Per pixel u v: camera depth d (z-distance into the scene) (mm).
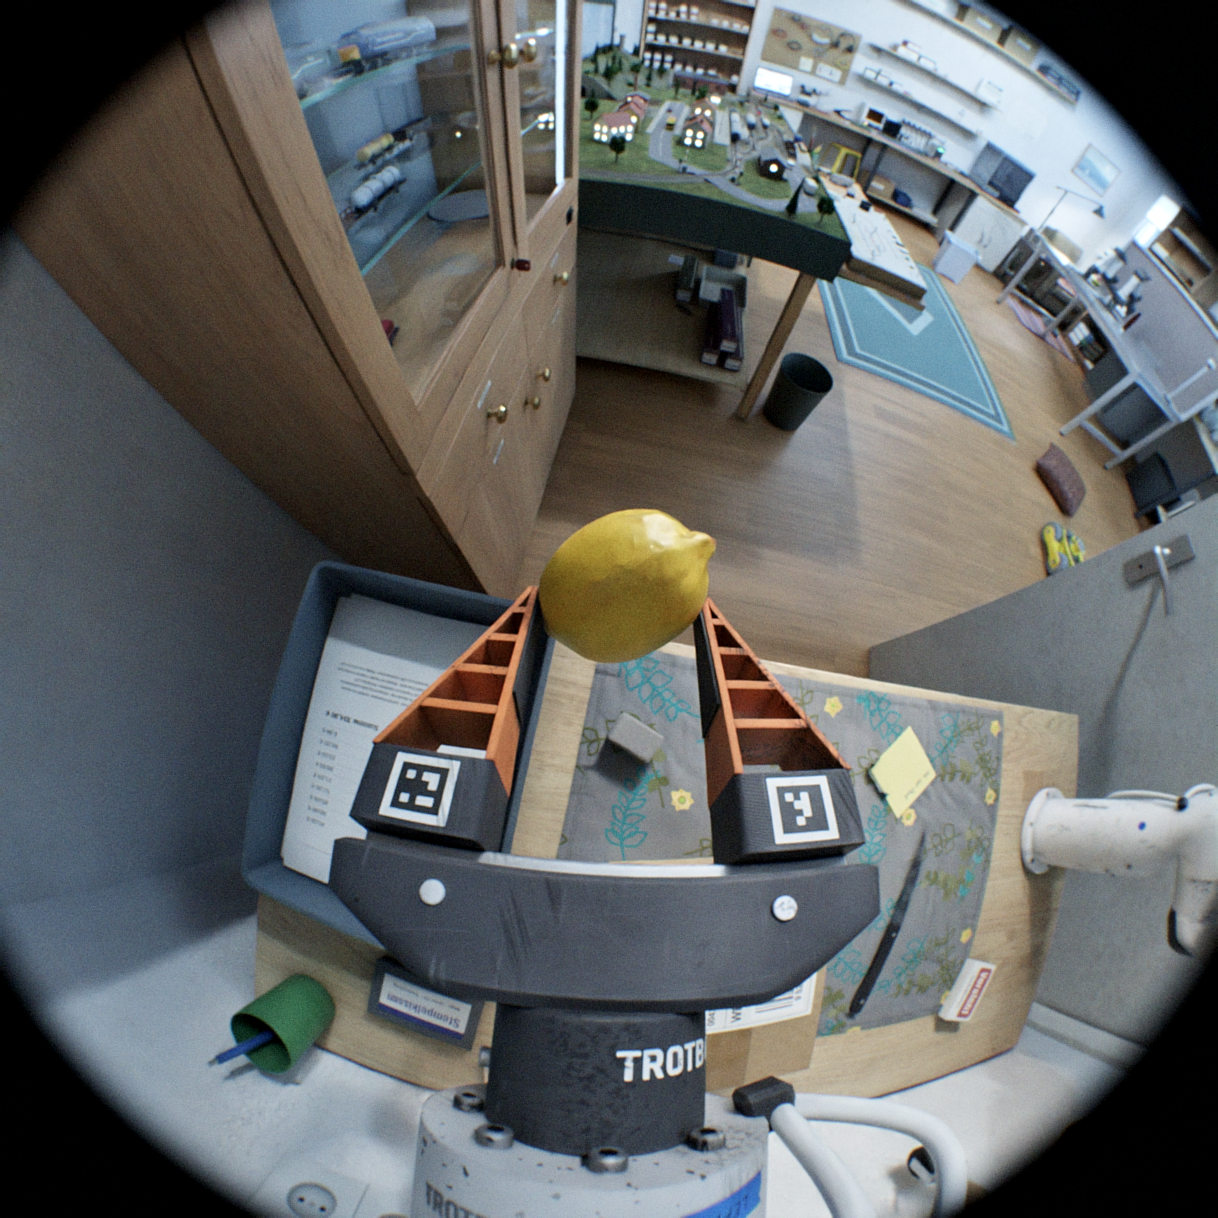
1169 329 1047
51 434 219
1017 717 418
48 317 162
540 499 1333
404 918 70
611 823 371
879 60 1425
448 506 628
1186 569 303
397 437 430
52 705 259
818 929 70
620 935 71
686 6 1350
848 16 1142
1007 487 1646
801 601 1374
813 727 117
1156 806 201
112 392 287
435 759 104
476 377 598
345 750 366
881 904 347
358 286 279
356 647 398
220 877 510
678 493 1467
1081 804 310
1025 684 660
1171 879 210
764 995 61
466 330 513
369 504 603
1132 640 409
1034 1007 322
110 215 117
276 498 639
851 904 74
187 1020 198
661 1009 61
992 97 1188
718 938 71
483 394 645
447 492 611
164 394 354
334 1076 234
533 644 156
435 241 682
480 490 757
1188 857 133
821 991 232
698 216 832
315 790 351
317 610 380
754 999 61
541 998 61
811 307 1908
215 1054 179
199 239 169
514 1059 53
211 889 462
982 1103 182
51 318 166
